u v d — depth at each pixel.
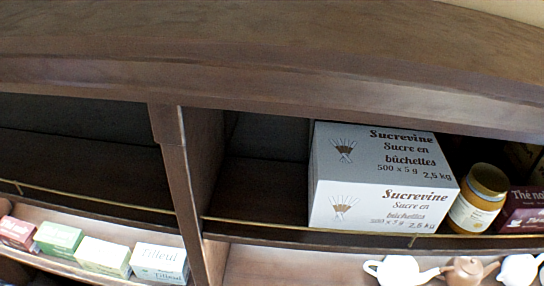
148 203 0.568
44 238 0.720
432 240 0.551
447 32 0.333
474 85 0.253
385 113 0.338
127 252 0.742
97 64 0.285
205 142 0.514
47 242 0.713
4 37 0.245
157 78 0.308
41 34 0.249
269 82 0.298
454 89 0.260
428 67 0.248
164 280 0.751
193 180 0.462
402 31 0.310
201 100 0.343
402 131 0.612
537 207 0.525
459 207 0.541
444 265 0.858
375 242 0.543
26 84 0.340
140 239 0.853
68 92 0.345
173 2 0.334
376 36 0.286
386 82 0.271
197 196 0.491
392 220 0.541
